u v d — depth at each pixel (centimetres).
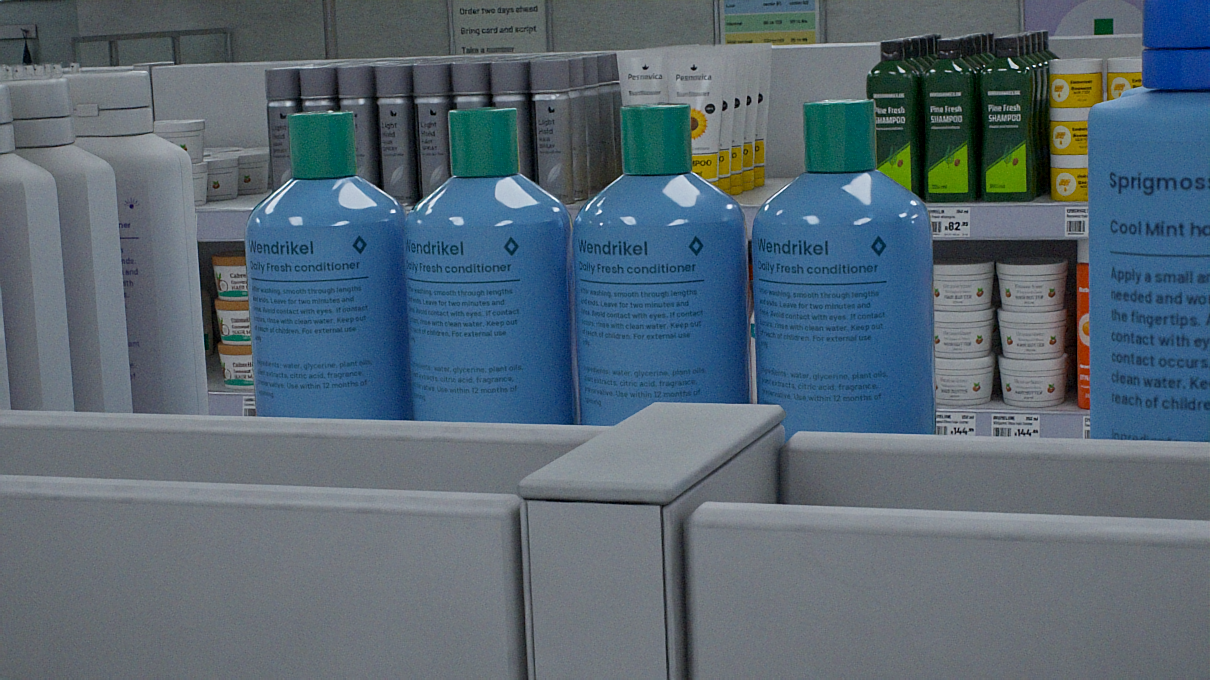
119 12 995.1
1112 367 58.8
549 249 85.6
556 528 42.3
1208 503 45.0
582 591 42.3
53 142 87.7
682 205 82.6
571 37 927.2
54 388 85.2
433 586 43.5
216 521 44.8
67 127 88.3
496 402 85.5
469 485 50.3
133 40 995.0
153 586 45.6
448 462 50.4
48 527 46.2
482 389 85.4
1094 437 60.1
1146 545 38.8
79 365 88.1
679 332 82.7
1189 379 57.4
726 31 904.4
